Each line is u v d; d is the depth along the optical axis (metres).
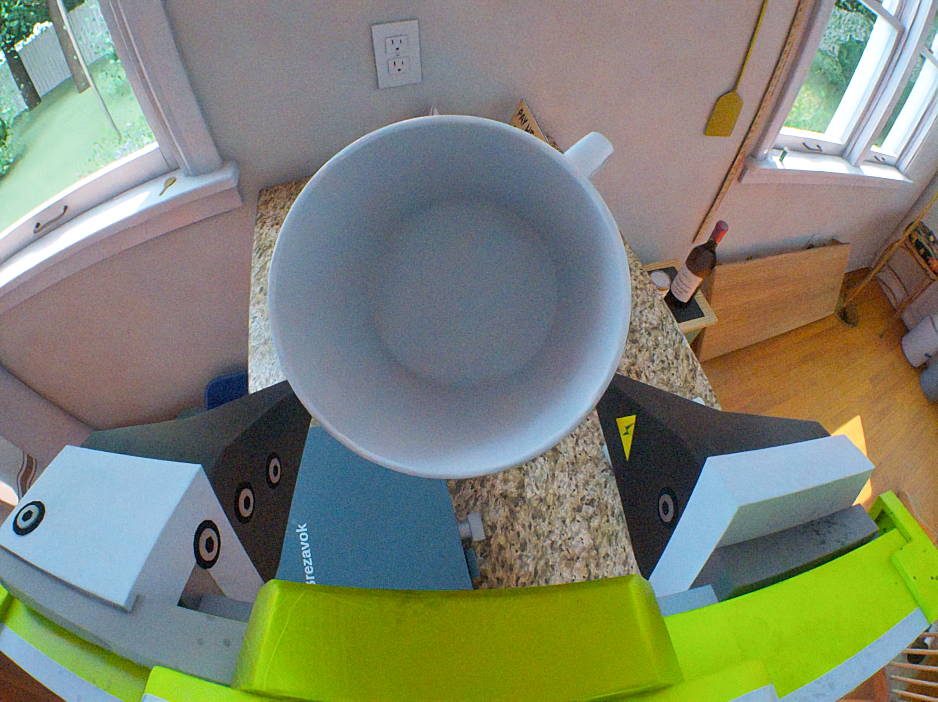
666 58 0.630
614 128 0.775
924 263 1.187
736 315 1.403
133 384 1.032
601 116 0.742
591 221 0.094
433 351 0.173
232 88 0.500
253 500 0.072
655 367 0.499
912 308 1.587
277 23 0.438
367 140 0.086
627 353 0.509
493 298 0.168
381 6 0.467
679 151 0.863
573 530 0.404
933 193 1.202
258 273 0.575
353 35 0.497
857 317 1.652
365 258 0.151
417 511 0.352
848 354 1.548
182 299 0.840
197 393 1.183
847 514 0.053
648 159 0.871
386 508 0.353
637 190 0.958
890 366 1.511
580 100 0.700
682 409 0.081
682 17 0.546
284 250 0.093
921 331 1.402
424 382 0.164
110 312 0.775
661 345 0.515
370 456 0.098
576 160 0.097
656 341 0.518
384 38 0.512
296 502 0.353
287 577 0.317
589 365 0.103
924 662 0.446
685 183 0.969
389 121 0.653
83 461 0.052
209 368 1.095
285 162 0.656
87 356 0.855
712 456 0.062
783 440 0.064
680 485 0.066
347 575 0.322
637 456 0.086
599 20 0.549
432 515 0.351
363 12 0.468
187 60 0.427
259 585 0.069
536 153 0.088
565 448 0.449
